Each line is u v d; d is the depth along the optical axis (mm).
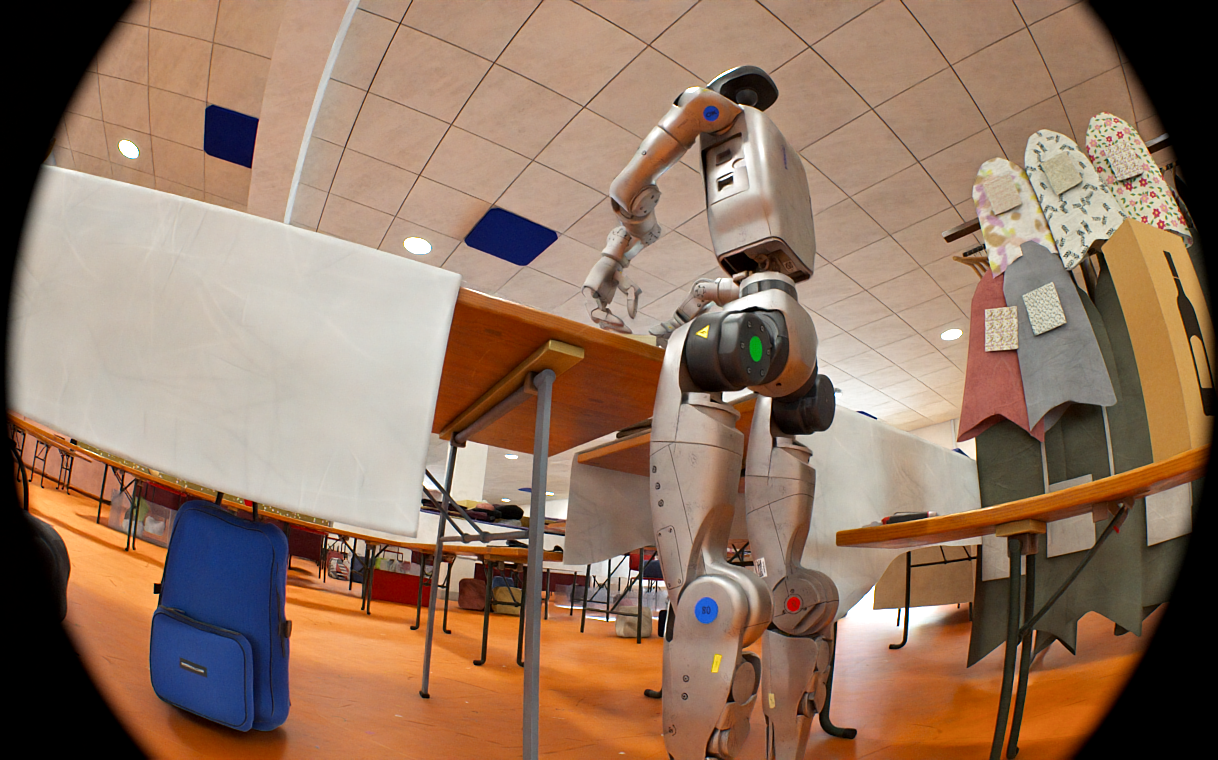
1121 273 526
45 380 389
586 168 3466
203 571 655
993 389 1453
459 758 772
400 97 2852
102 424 436
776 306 700
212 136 2907
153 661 511
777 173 776
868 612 5503
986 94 2295
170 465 481
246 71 2449
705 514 578
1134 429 1044
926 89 2413
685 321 1198
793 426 795
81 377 427
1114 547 985
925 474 1262
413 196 3781
